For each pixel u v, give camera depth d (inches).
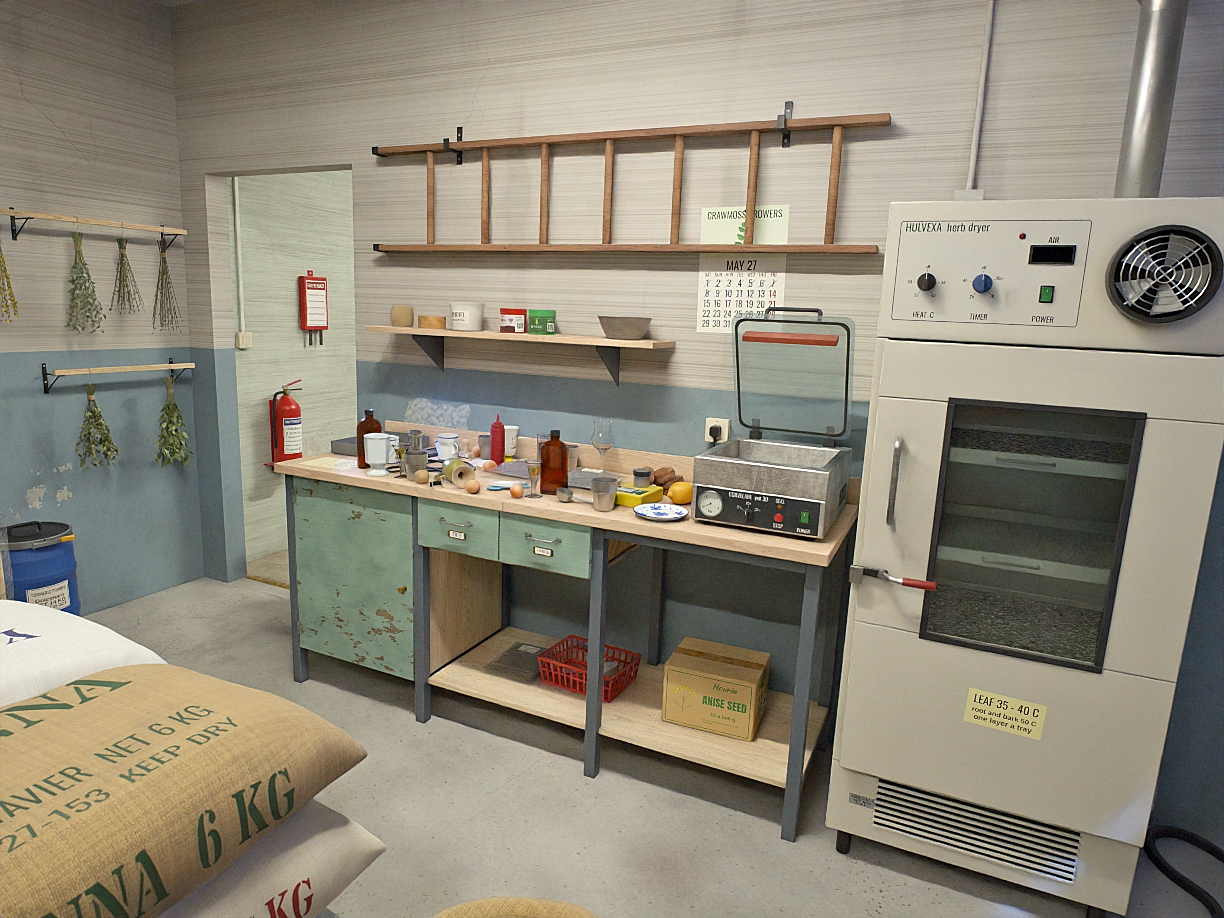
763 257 99.53
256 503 168.68
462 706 111.67
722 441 104.44
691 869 80.56
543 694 102.93
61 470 130.45
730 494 84.08
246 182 156.93
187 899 39.90
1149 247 62.62
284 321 169.90
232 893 41.25
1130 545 65.30
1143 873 82.14
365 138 123.85
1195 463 62.41
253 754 41.77
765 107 96.55
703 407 106.28
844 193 94.14
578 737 104.79
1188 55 77.80
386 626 106.70
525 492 98.37
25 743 39.84
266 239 163.03
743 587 107.86
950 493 93.05
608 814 88.93
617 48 103.57
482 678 106.67
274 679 117.20
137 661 55.95
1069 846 72.41
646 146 103.97
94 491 136.02
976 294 68.65
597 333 111.47
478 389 121.94
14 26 116.31
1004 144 86.06
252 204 158.86
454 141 116.78
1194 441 62.21
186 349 149.15
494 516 94.89
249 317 161.46
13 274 120.37
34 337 124.23
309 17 124.94
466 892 76.10
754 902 76.29
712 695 94.13
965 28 85.91
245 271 159.24
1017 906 76.89
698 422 106.93
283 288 168.59
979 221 67.64
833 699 104.75
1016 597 90.13
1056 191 84.63
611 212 107.63
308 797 45.04
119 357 137.35
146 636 129.92
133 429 141.28
